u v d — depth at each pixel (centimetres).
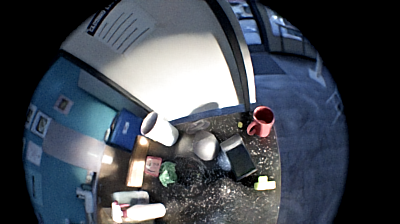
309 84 52.1
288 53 69.5
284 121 83.3
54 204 46.0
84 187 104.5
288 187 64.6
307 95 58.7
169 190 49.4
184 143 53.7
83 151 90.7
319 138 45.9
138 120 181.5
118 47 19.1
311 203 37.3
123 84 39.4
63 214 57.3
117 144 143.7
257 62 122.0
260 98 108.3
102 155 116.7
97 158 107.4
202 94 45.8
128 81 38.0
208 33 16.8
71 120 98.8
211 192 38.6
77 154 82.7
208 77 35.5
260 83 112.2
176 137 56.3
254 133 36.0
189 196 42.9
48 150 41.4
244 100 40.5
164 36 18.7
